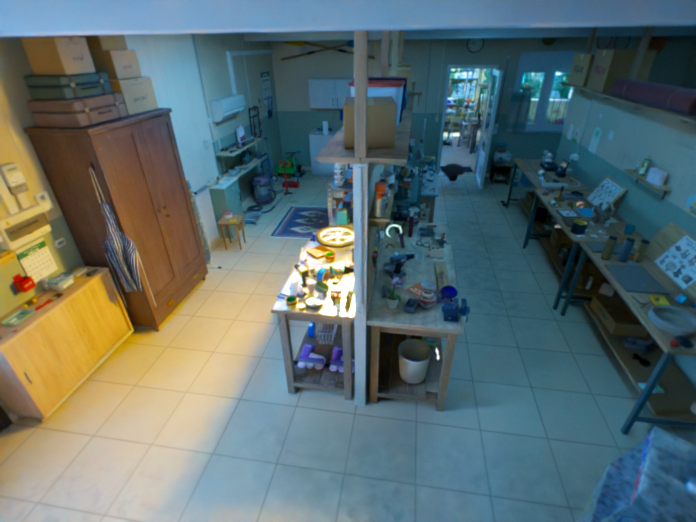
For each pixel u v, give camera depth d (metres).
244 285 4.528
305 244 5.435
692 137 3.119
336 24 1.346
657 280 2.994
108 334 3.453
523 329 3.786
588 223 3.938
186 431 2.826
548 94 7.129
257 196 6.711
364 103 1.863
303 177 8.154
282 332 2.786
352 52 7.197
